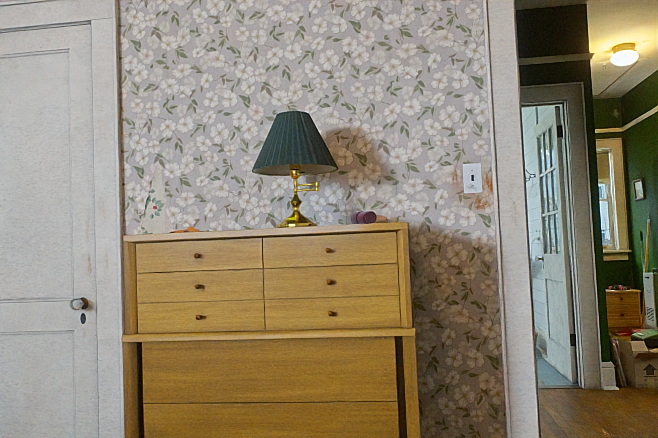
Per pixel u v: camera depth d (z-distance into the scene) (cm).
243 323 205.3
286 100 251.5
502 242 234.7
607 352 431.3
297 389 200.2
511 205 235.0
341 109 248.1
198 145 255.9
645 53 569.7
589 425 345.1
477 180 238.6
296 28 252.5
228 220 252.4
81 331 259.0
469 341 236.4
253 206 251.2
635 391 419.1
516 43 239.7
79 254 260.9
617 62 542.7
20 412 262.2
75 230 261.8
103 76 261.4
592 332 431.6
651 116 646.4
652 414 361.8
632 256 724.0
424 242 240.8
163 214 256.5
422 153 242.6
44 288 263.6
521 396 230.9
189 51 258.5
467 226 238.7
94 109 261.2
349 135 247.1
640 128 679.0
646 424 342.6
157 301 209.9
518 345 232.0
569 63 445.0
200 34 258.2
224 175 253.6
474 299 237.0
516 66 237.4
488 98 237.4
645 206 675.6
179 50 259.2
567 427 343.0
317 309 202.1
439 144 241.9
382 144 245.1
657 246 647.4
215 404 203.8
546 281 522.6
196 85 257.3
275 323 203.8
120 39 263.2
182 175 256.2
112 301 255.7
